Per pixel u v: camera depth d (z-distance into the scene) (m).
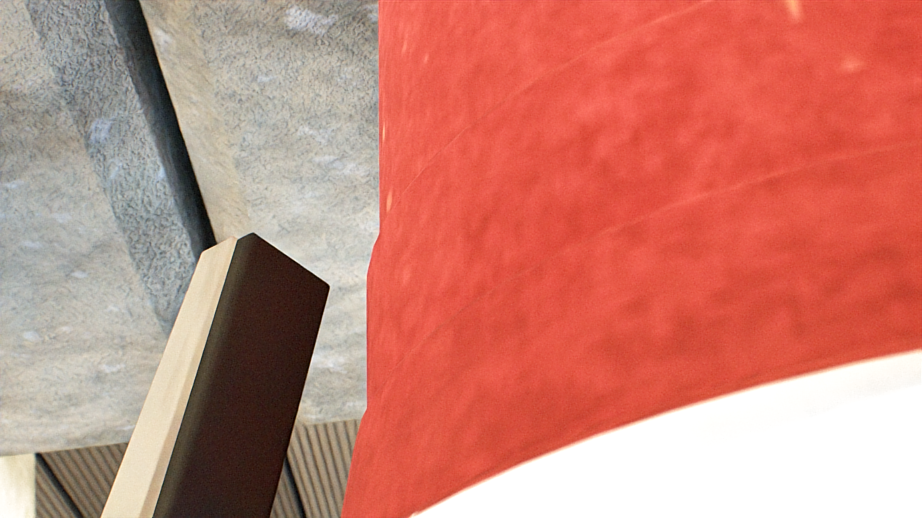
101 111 0.244
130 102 0.249
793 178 0.082
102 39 0.234
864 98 0.084
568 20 0.096
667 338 0.080
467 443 0.086
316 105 0.242
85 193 0.257
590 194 0.089
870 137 0.083
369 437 0.099
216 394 0.111
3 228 0.264
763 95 0.086
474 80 0.101
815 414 0.073
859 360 0.073
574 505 0.078
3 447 0.341
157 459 0.108
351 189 0.264
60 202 0.259
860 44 0.086
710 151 0.086
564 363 0.083
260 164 0.254
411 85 0.109
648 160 0.088
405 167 0.108
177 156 0.289
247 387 0.113
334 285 0.293
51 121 0.239
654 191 0.087
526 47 0.098
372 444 0.098
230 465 0.110
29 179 0.252
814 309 0.077
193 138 0.257
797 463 0.146
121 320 0.297
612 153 0.089
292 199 0.265
